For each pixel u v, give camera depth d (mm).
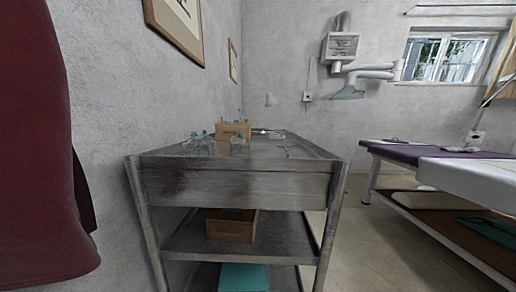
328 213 300
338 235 965
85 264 201
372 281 694
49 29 144
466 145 1338
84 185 241
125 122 318
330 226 301
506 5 1372
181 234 454
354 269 748
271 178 298
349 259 801
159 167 299
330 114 1848
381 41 1603
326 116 1857
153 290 420
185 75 545
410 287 671
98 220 272
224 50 1020
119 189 310
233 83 1330
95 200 266
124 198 322
